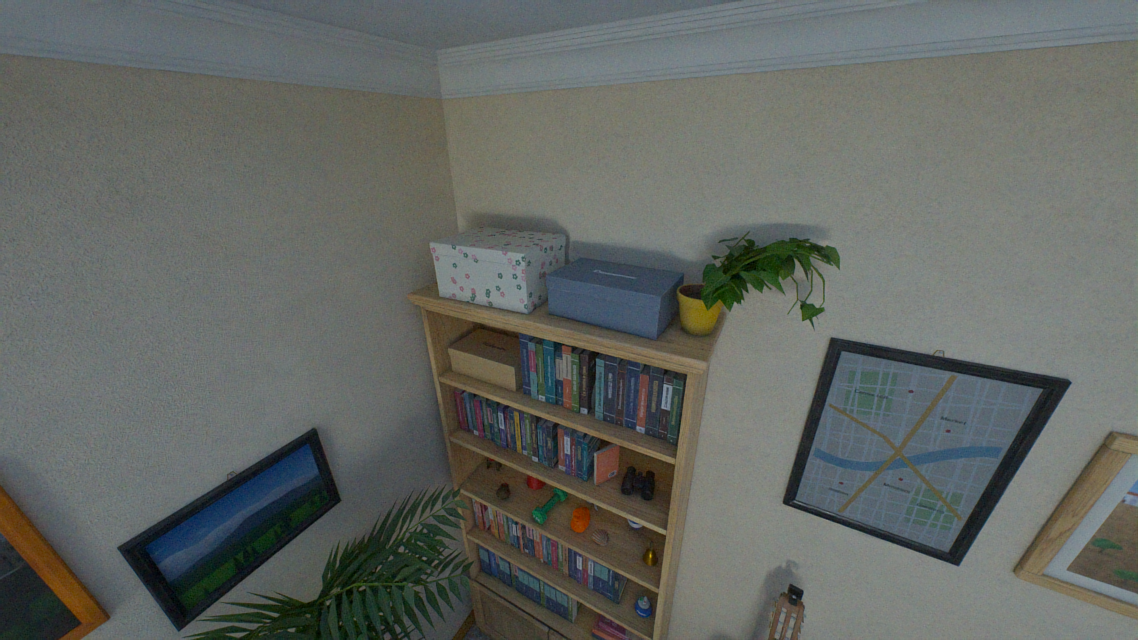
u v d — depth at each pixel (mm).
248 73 866
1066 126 720
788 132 923
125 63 708
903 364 977
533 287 1142
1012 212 794
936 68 772
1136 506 859
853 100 847
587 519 1502
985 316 873
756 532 1387
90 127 691
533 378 1283
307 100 987
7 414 668
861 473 1127
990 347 889
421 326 1460
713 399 1276
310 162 1020
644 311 965
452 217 1500
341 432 1242
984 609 1107
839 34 797
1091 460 876
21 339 667
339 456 1252
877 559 1206
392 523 1069
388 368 1360
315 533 1225
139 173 754
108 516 801
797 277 1026
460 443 1552
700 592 1636
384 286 1286
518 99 1220
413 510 1077
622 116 1089
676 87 1000
